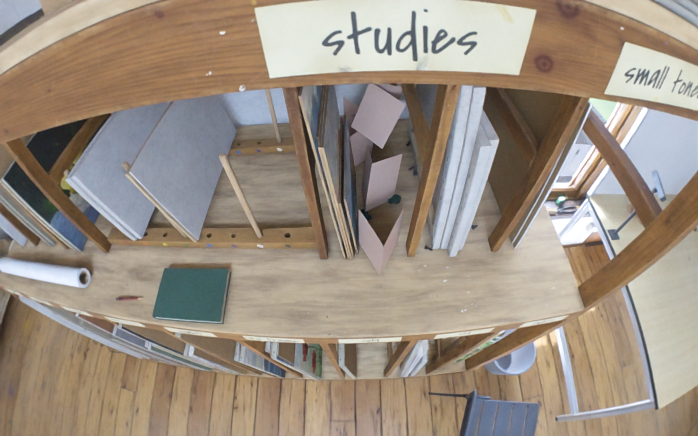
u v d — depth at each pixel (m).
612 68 0.154
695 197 0.329
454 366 1.582
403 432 1.427
